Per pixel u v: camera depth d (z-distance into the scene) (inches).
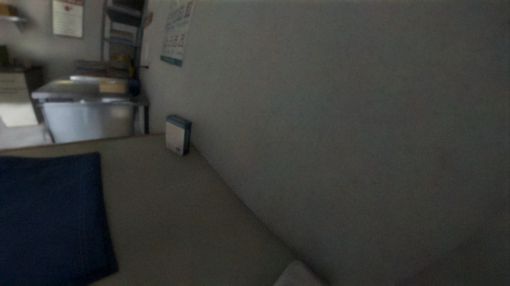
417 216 4.10
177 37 17.63
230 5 9.60
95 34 53.38
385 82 4.51
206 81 13.08
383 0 3.76
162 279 4.98
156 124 32.18
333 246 6.73
